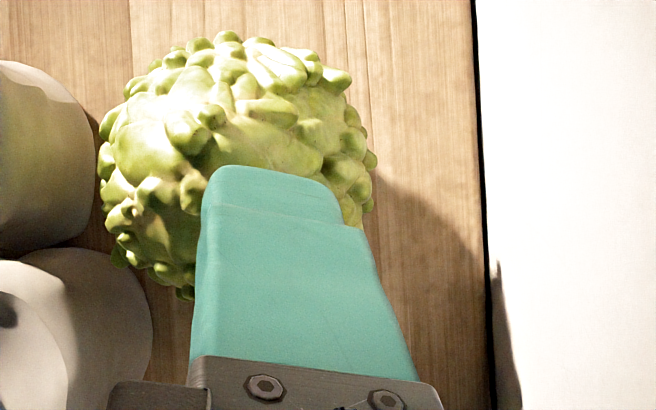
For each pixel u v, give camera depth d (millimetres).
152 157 181
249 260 107
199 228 186
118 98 275
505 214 240
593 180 151
